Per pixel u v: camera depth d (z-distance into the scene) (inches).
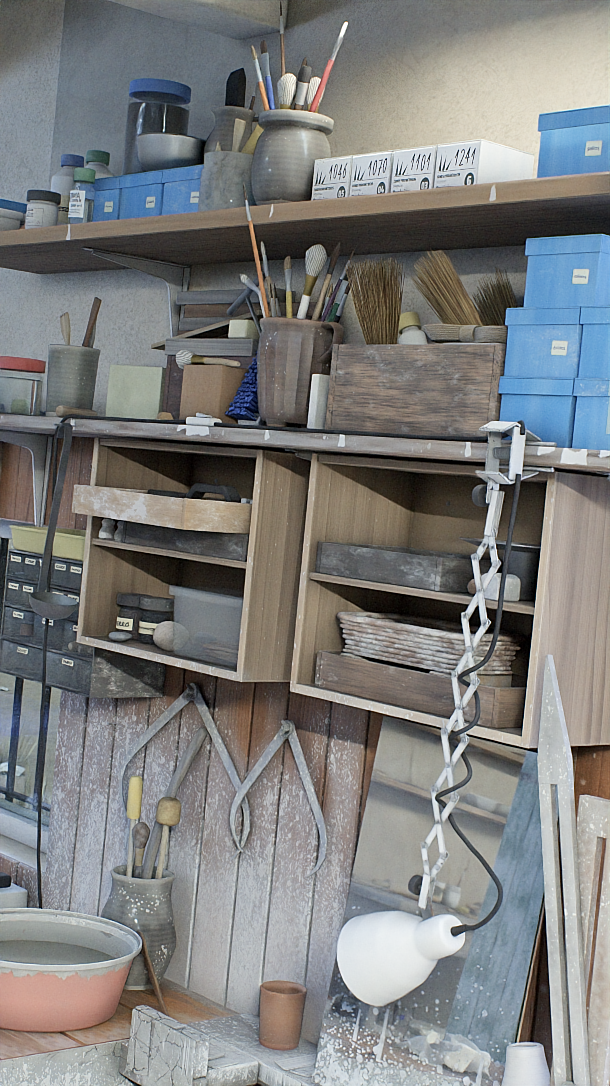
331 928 101.73
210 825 111.09
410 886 80.43
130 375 110.41
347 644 93.04
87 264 121.48
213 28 110.75
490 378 81.89
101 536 108.72
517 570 84.99
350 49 104.89
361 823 100.14
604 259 77.73
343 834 101.32
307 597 93.10
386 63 102.33
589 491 81.32
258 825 107.37
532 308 80.24
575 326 78.32
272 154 94.15
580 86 90.62
